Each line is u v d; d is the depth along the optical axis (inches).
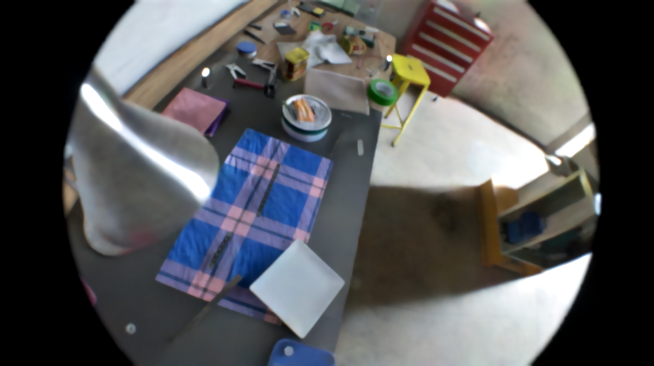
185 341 15.71
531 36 82.00
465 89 111.73
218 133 25.52
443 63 87.81
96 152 5.43
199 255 18.99
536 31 79.28
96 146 5.40
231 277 18.90
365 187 27.50
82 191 5.84
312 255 21.30
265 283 19.10
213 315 17.20
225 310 17.63
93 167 5.50
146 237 6.72
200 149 7.91
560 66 85.89
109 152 5.61
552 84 94.38
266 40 36.86
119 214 6.10
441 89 96.94
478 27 73.70
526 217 60.79
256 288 18.60
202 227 20.18
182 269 18.06
